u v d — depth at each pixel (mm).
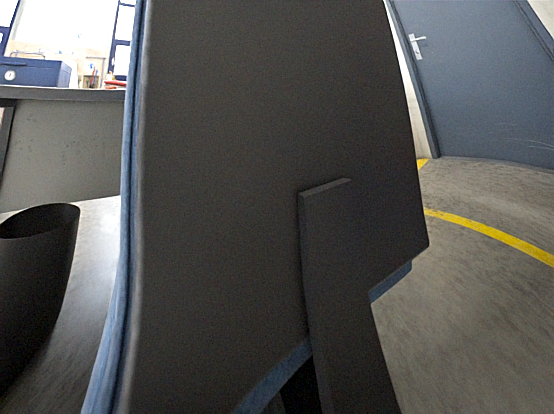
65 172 896
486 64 1425
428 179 1227
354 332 162
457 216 836
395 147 275
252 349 149
